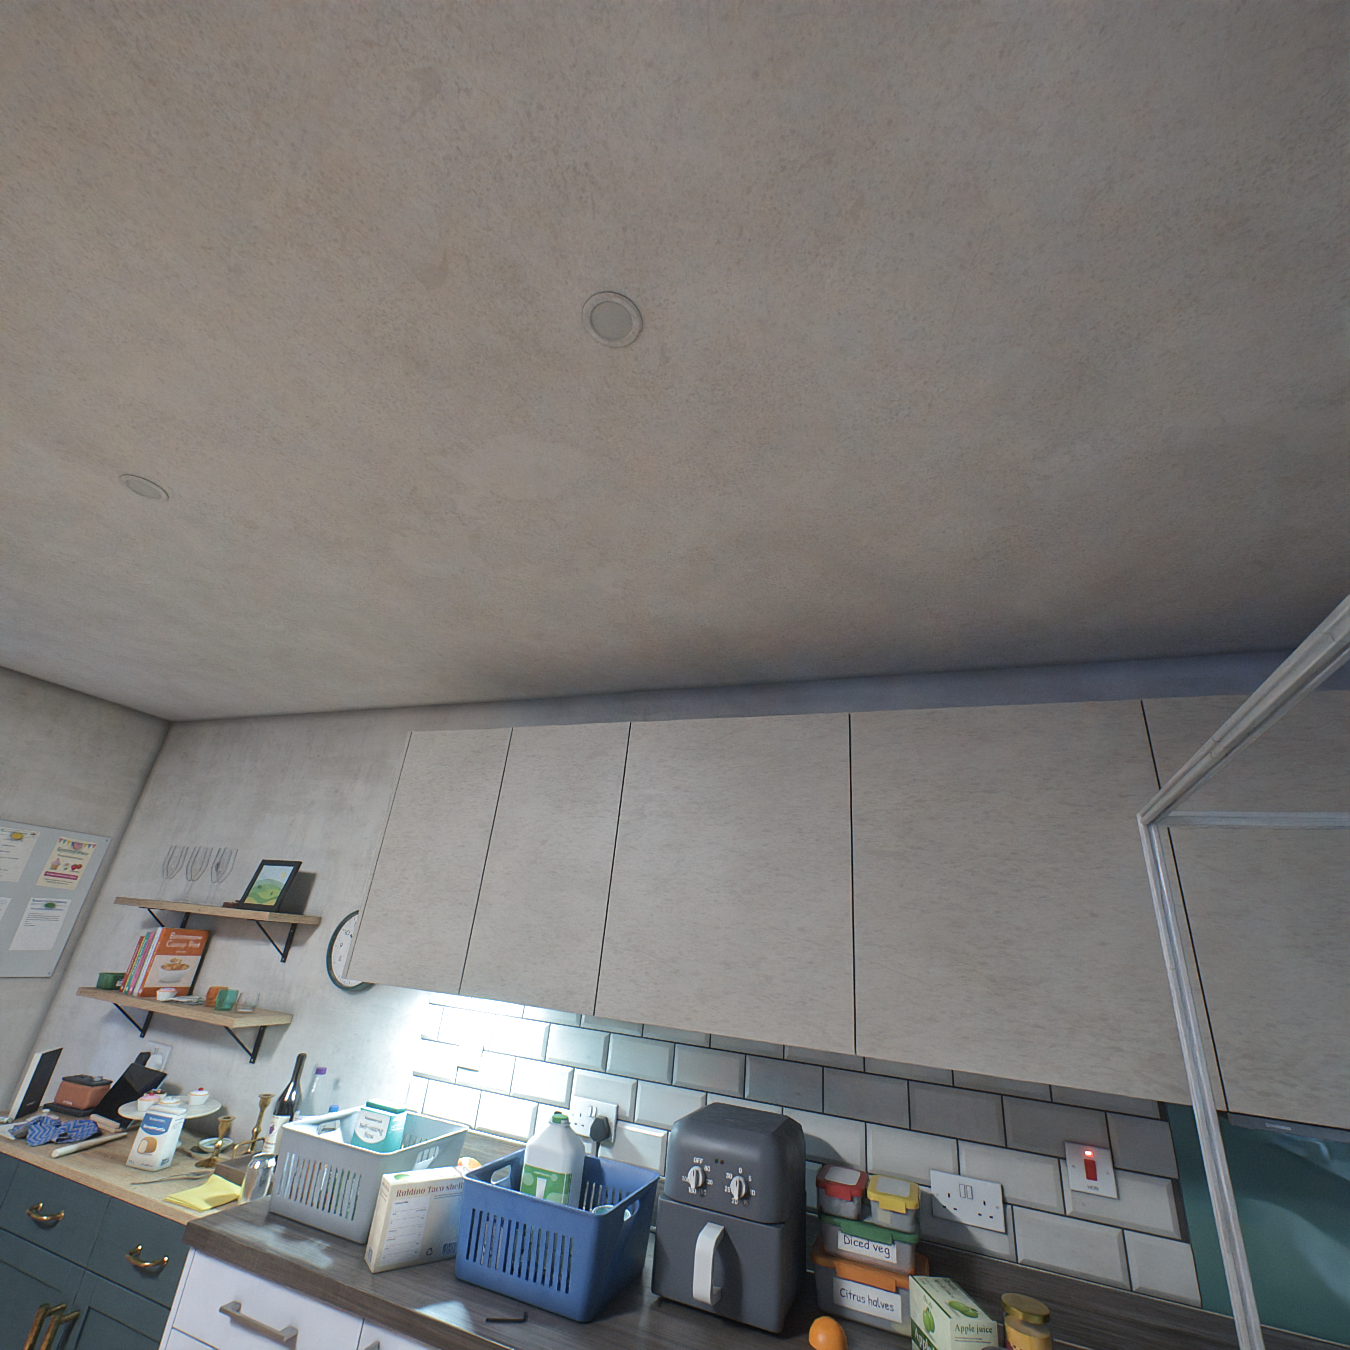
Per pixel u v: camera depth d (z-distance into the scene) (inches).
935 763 56.28
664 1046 69.29
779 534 53.14
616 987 58.73
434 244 33.08
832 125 26.83
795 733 62.20
